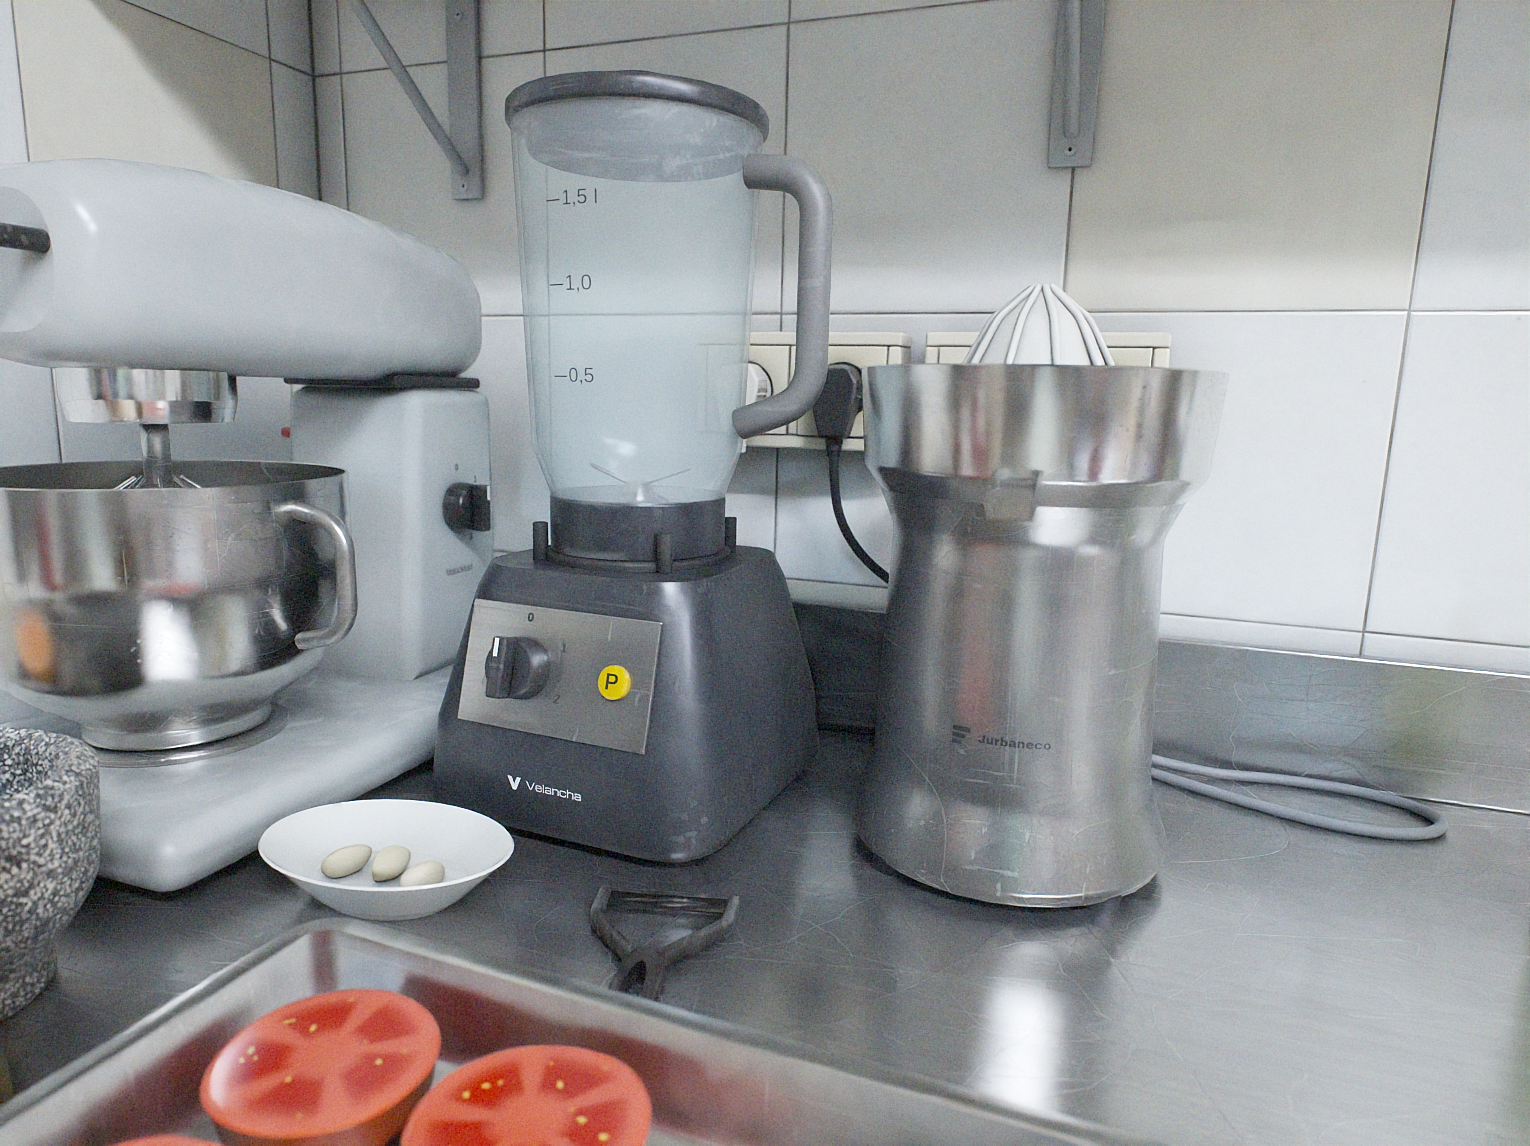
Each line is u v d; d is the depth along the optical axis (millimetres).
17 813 353
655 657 496
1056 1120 284
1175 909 481
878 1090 297
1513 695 596
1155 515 454
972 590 465
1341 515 624
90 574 463
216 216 504
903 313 701
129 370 501
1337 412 615
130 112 696
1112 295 650
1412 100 575
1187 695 662
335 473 617
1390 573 620
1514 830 582
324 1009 337
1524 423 582
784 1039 316
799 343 517
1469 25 560
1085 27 623
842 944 444
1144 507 446
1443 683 608
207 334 508
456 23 779
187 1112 322
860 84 684
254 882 486
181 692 501
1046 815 468
